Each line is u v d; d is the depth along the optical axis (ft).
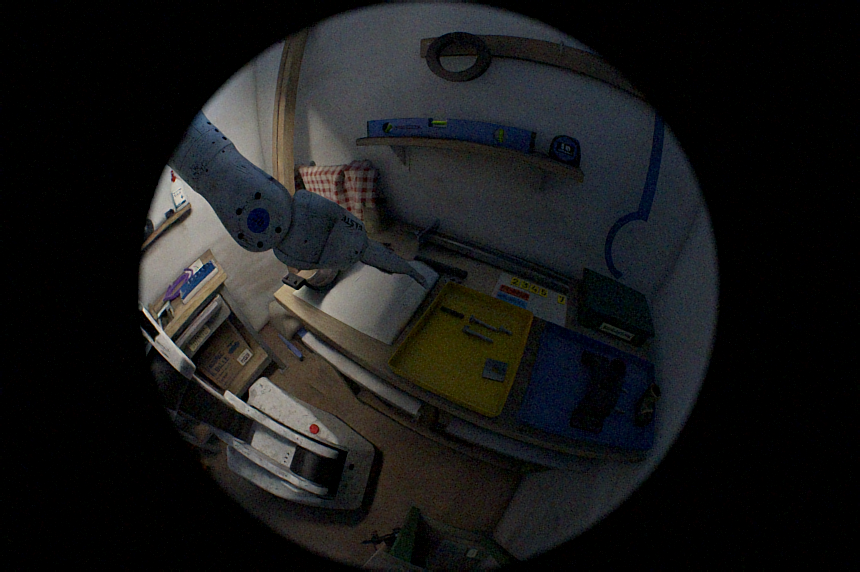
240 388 2.857
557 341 1.376
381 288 1.676
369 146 2.128
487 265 1.971
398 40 1.106
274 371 3.876
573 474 1.418
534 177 1.596
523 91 1.134
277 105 1.626
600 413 0.878
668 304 1.171
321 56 1.382
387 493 2.429
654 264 1.318
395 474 2.707
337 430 2.429
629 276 1.561
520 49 0.820
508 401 1.109
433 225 2.159
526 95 1.148
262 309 4.567
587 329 1.446
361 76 1.524
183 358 0.861
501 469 2.727
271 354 3.544
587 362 1.188
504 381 1.192
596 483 0.973
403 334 1.445
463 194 2.037
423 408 1.503
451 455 2.986
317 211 0.805
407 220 2.569
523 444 1.123
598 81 0.723
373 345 1.376
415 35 1.027
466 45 0.960
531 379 1.106
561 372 1.202
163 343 0.686
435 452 3.031
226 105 1.678
